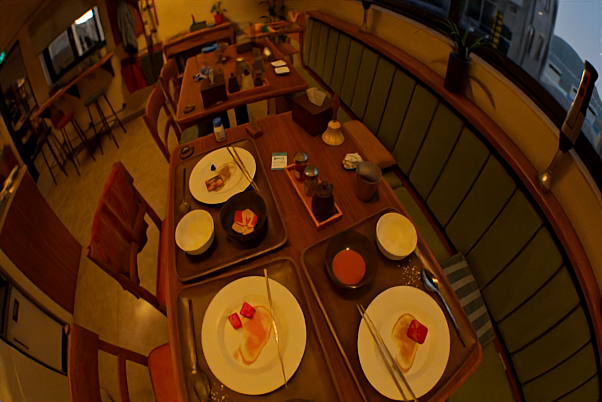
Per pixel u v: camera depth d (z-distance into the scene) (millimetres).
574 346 210
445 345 378
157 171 1850
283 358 395
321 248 549
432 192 903
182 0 1866
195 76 1191
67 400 384
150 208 889
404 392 337
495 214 605
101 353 914
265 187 666
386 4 1093
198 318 452
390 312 445
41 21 806
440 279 477
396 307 448
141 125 2393
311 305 477
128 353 529
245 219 594
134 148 2107
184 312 455
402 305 449
